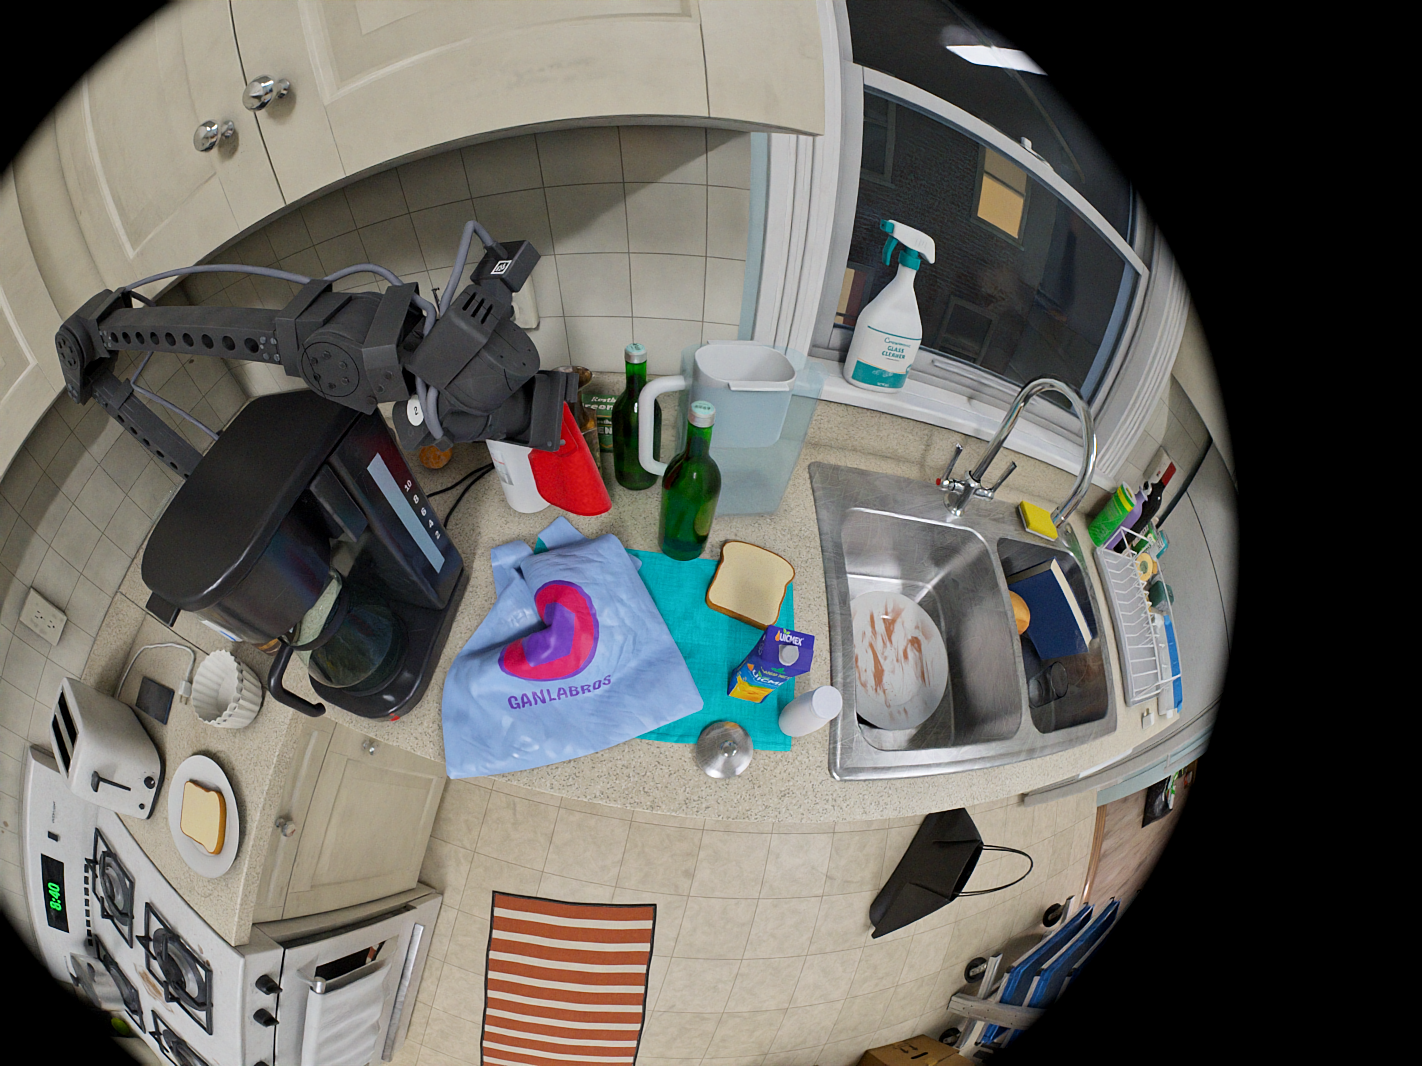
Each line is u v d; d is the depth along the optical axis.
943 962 0.442
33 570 0.335
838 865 0.870
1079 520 0.456
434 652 0.509
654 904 0.922
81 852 0.245
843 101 0.226
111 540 0.550
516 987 0.777
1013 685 0.362
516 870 1.038
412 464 0.759
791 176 0.325
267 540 0.249
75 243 0.165
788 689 0.444
